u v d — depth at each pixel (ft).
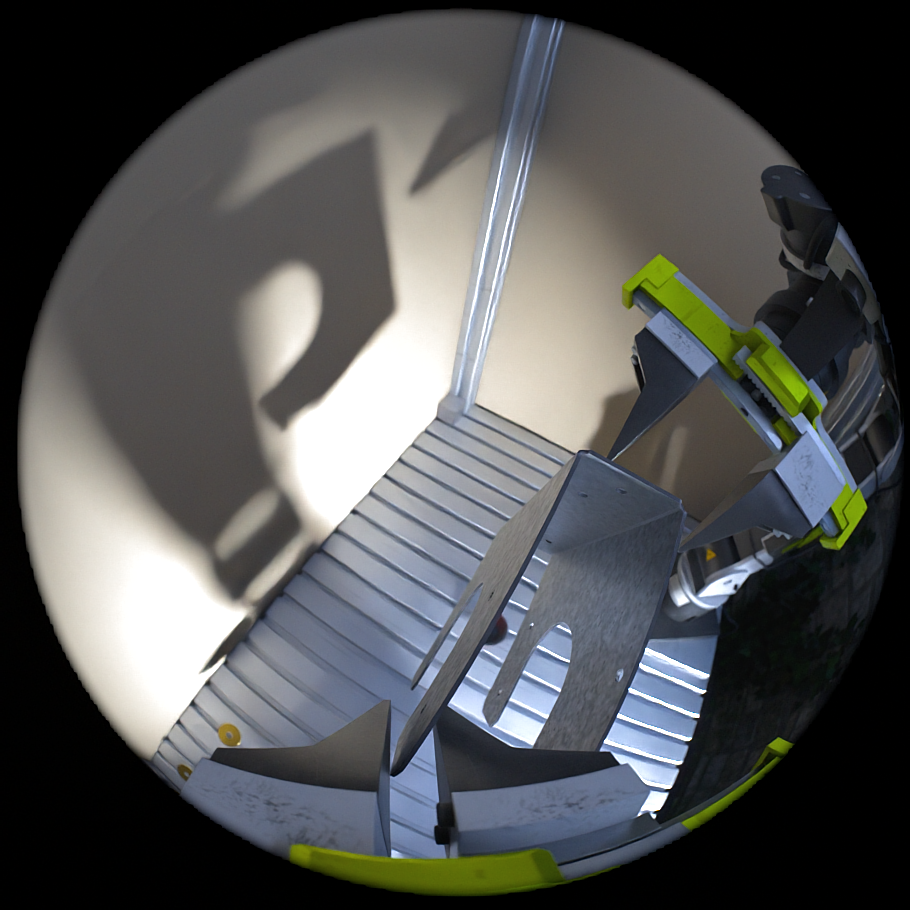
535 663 1.426
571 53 0.840
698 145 0.911
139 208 0.363
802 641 2.698
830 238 0.294
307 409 1.104
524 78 0.965
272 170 0.564
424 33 0.536
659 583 0.343
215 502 0.893
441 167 1.032
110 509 0.569
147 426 0.605
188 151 0.373
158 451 0.656
